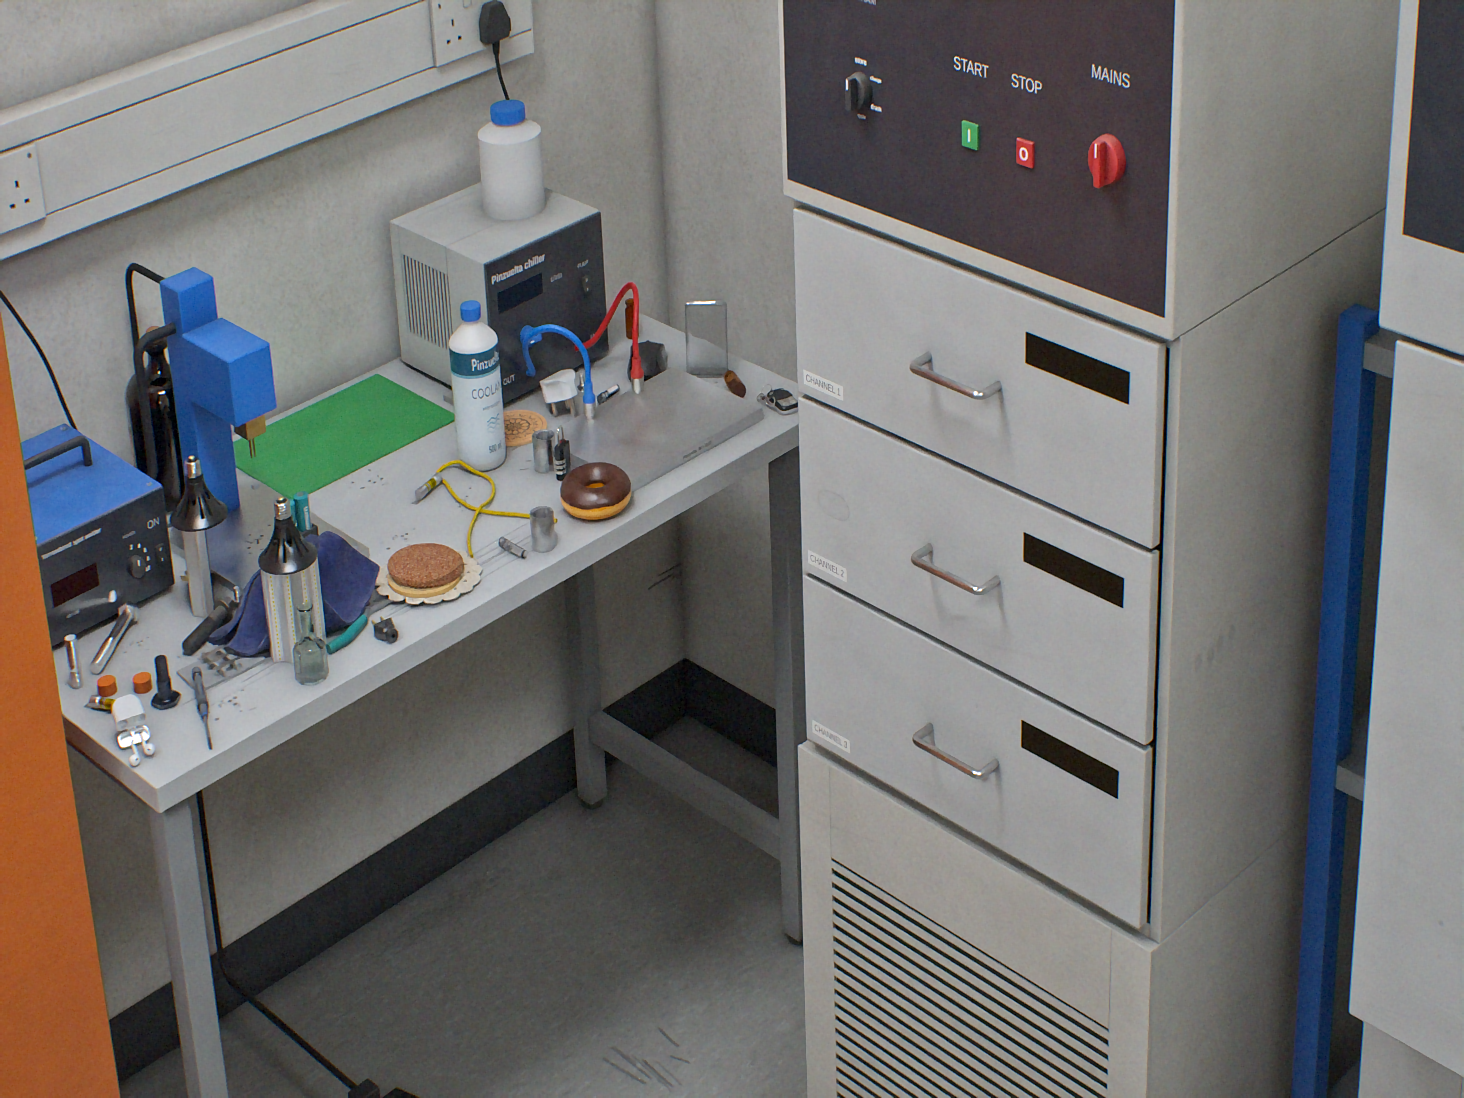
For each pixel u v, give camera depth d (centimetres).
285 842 397.0
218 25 350.8
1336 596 292.4
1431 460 225.5
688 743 453.9
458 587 327.0
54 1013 298.3
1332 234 280.4
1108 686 282.6
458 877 423.5
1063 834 295.1
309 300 374.3
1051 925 301.3
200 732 302.1
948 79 274.5
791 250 403.9
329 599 322.2
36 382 343.2
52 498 323.7
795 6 289.4
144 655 317.7
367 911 413.5
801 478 312.7
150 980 383.5
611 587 438.5
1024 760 296.6
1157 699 282.3
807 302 302.4
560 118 402.7
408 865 417.9
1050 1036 308.2
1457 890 237.1
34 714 285.9
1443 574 228.0
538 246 368.0
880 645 310.4
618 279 421.3
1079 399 273.4
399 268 378.2
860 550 308.1
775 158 400.5
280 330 371.7
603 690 443.5
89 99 333.0
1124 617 277.6
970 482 290.0
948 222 280.7
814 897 335.5
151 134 341.4
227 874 389.7
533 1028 389.8
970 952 314.3
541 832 433.2
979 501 289.8
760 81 398.0
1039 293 275.8
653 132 419.0
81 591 319.9
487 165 372.4
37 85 332.3
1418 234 219.7
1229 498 277.8
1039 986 307.1
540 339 369.4
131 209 347.7
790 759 389.9
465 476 354.1
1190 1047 302.6
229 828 387.8
